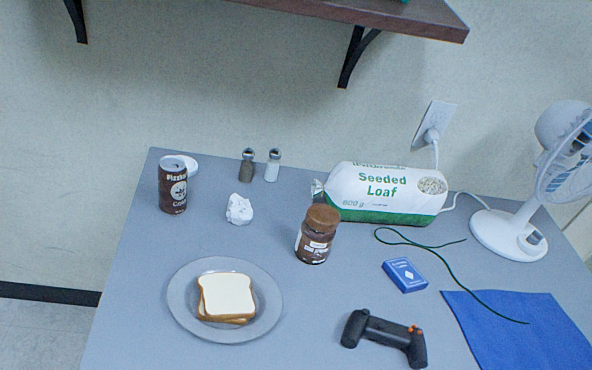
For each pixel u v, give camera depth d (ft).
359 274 3.010
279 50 3.055
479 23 2.906
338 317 2.717
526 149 3.627
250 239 3.073
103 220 4.339
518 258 3.365
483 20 2.892
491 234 3.457
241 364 2.380
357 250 3.179
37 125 3.543
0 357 4.827
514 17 2.878
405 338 2.529
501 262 3.359
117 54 3.099
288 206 3.401
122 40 3.026
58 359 4.923
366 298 2.866
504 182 3.888
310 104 3.357
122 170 3.868
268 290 2.692
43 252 4.718
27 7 2.887
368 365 2.509
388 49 3.037
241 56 3.091
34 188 4.043
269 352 2.461
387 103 3.339
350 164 3.149
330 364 2.472
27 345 4.978
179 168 2.801
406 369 2.533
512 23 2.905
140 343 2.367
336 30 2.949
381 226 3.421
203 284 2.577
